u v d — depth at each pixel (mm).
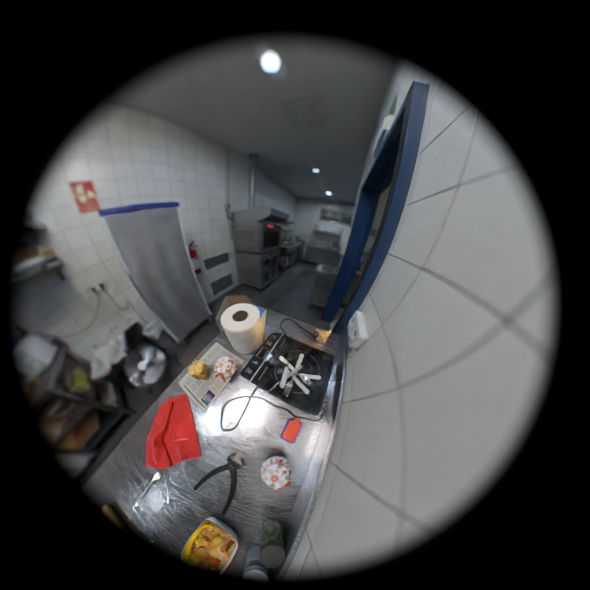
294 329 674
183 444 147
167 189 570
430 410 51
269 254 2205
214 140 524
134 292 704
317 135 541
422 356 106
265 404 341
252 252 1973
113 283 454
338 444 166
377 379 198
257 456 184
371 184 534
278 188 2384
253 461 169
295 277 3372
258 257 1989
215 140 529
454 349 56
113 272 431
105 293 389
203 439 189
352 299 505
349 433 166
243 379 412
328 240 4273
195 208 1023
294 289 2761
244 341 438
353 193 2041
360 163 849
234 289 2539
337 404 282
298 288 2822
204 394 322
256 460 173
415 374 106
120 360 439
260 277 2262
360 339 342
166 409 208
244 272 2363
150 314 956
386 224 261
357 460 90
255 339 478
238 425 262
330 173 1417
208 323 1637
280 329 665
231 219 1702
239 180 1330
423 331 121
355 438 139
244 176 1352
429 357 92
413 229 165
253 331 436
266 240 2407
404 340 164
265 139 665
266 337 609
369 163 509
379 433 100
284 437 232
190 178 703
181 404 257
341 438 175
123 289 572
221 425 245
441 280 95
